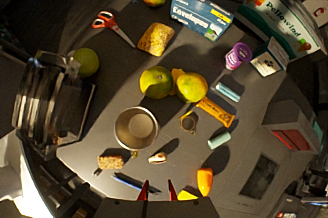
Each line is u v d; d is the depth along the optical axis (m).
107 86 0.323
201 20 0.312
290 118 0.251
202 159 0.330
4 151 0.224
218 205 0.318
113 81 0.327
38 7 1.189
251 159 0.346
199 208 0.099
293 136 0.279
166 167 0.317
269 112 0.350
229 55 0.330
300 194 0.332
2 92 0.463
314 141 0.232
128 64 0.336
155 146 0.321
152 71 0.278
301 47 1.019
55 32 1.200
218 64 0.366
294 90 0.405
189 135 0.333
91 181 0.288
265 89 0.380
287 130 0.280
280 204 0.315
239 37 0.391
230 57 0.327
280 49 0.282
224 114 0.333
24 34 1.113
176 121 0.334
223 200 0.322
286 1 0.701
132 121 0.319
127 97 0.326
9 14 1.027
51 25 1.200
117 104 0.322
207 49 0.368
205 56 0.364
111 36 0.340
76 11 1.267
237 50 0.295
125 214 0.088
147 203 0.107
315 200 0.179
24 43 1.106
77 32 1.239
